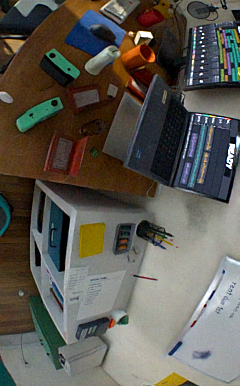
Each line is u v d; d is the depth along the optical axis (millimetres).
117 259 611
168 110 438
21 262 983
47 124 335
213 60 386
